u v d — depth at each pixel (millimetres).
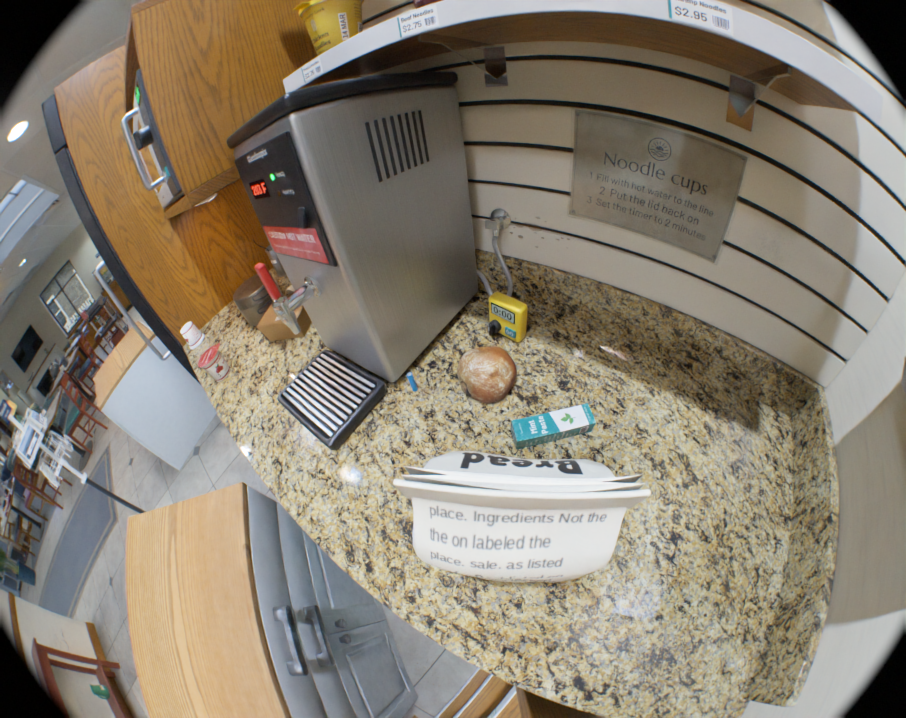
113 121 224
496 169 451
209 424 1681
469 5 131
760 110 131
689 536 290
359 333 440
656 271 411
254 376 602
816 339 248
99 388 971
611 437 414
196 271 722
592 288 504
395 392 524
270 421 513
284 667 327
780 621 128
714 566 248
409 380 495
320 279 390
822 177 114
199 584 389
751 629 156
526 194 458
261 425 509
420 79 275
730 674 124
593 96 271
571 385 486
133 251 494
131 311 4044
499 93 337
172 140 210
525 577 167
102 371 1098
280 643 371
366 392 525
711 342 406
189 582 387
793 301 254
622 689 177
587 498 137
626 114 270
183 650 263
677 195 303
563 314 589
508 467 202
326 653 443
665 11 65
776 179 177
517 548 165
